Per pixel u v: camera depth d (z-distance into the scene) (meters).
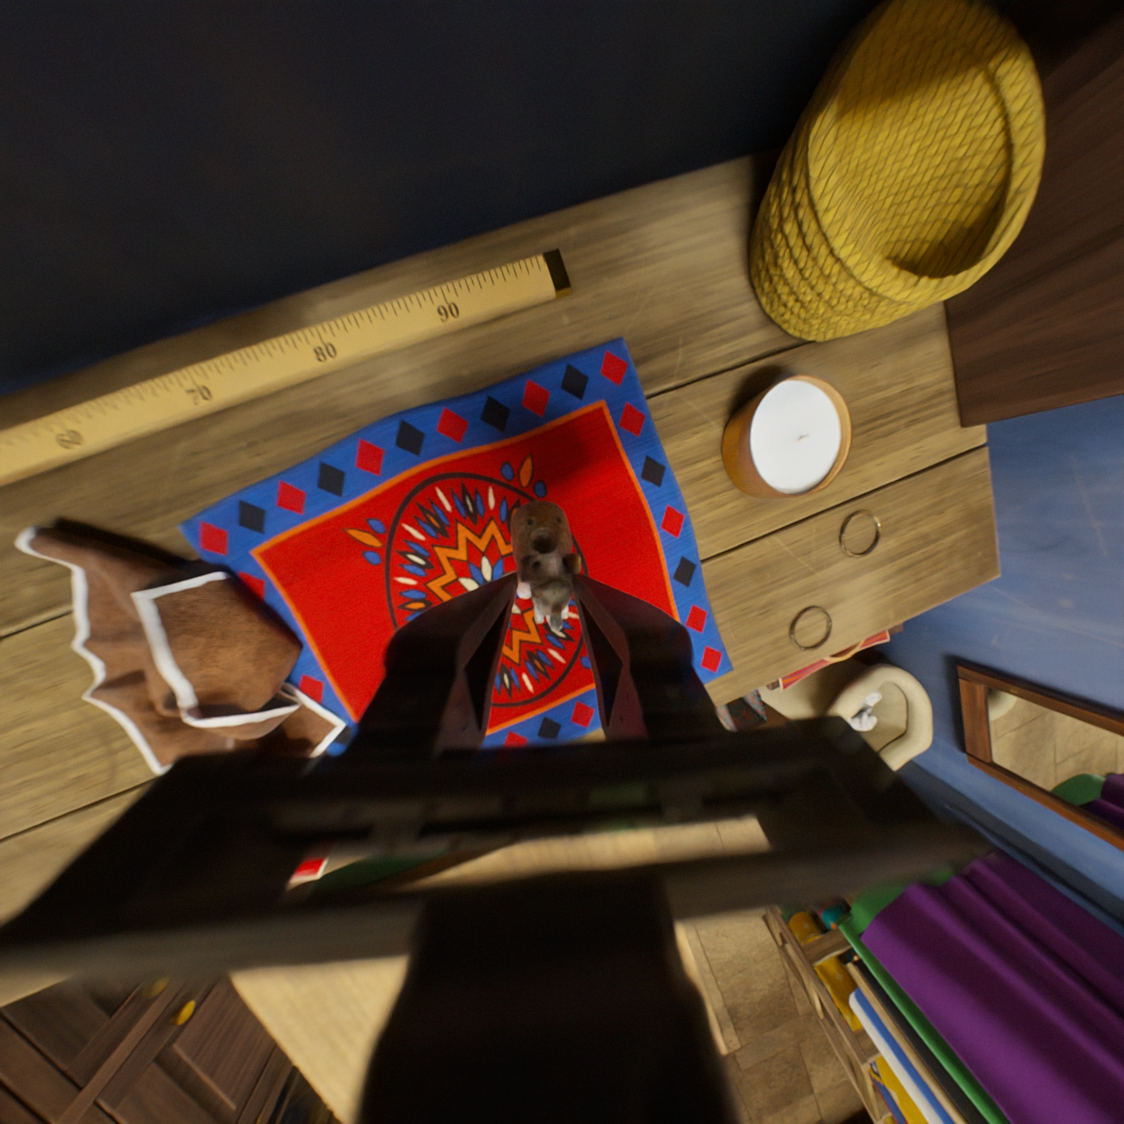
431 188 0.168
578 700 0.254
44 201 0.120
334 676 0.228
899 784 0.051
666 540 0.244
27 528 0.191
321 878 0.297
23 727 0.207
